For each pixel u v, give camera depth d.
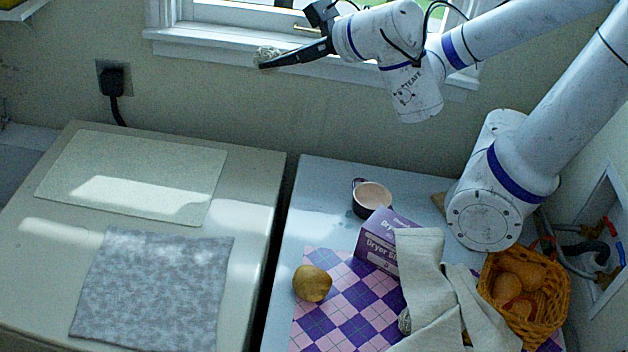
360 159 1.439
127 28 1.229
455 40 0.929
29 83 1.381
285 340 0.912
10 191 1.520
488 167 0.880
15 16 1.060
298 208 1.191
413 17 0.839
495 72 1.195
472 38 0.902
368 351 0.912
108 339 0.853
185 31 1.200
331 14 0.959
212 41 1.184
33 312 0.870
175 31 1.195
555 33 1.096
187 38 1.185
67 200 1.111
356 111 1.329
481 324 0.889
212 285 0.986
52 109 1.442
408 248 0.989
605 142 1.024
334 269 1.059
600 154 1.042
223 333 0.911
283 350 0.895
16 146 1.387
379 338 0.937
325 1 0.958
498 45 0.884
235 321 0.936
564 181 1.212
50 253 0.989
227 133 1.431
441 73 0.937
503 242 0.911
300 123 1.378
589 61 0.684
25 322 0.849
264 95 1.329
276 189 1.239
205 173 1.247
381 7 0.855
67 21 1.226
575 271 0.987
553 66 1.156
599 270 1.019
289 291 1.002
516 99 1.238
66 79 1.359
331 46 0.962
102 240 1.041
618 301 0.863
